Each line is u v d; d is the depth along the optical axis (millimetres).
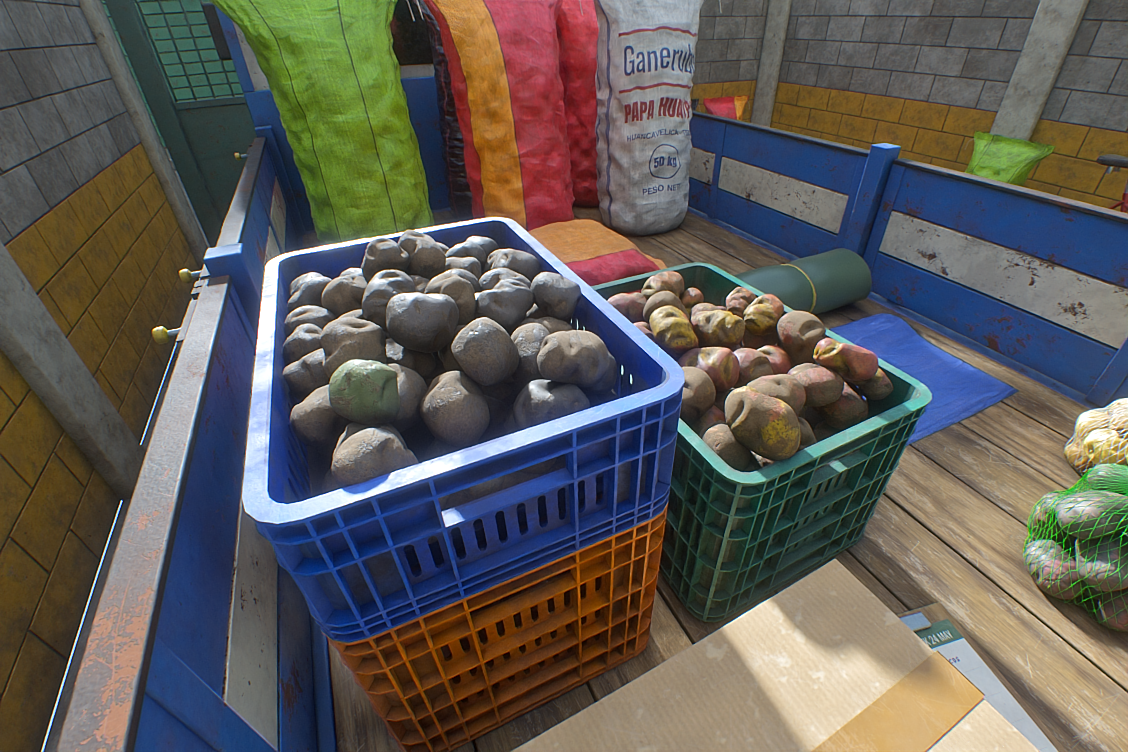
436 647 468
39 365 1673
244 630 500
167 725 331
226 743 391
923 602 746
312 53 1250
